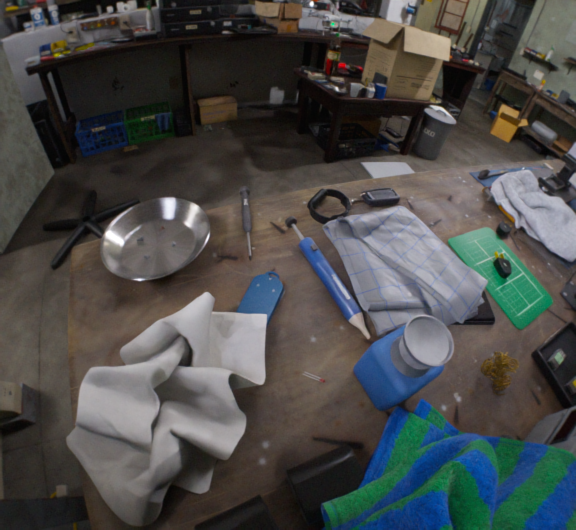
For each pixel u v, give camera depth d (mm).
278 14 1742
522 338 326
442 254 370
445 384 281
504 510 134
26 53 1393
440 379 284
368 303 315
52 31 1389
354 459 202
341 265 371
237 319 291
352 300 316
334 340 304
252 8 1931
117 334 278
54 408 880
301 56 2454
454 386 280
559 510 117
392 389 220
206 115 2321
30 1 1411
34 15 1319
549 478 143
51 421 847
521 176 534
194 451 201
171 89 2182
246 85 2488
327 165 2107
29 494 664
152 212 365
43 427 825
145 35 1477
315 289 343
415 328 214
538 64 3035
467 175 585
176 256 334
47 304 1150
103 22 1527
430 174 557
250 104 2665
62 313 1136
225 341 275
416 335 211
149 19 1586
